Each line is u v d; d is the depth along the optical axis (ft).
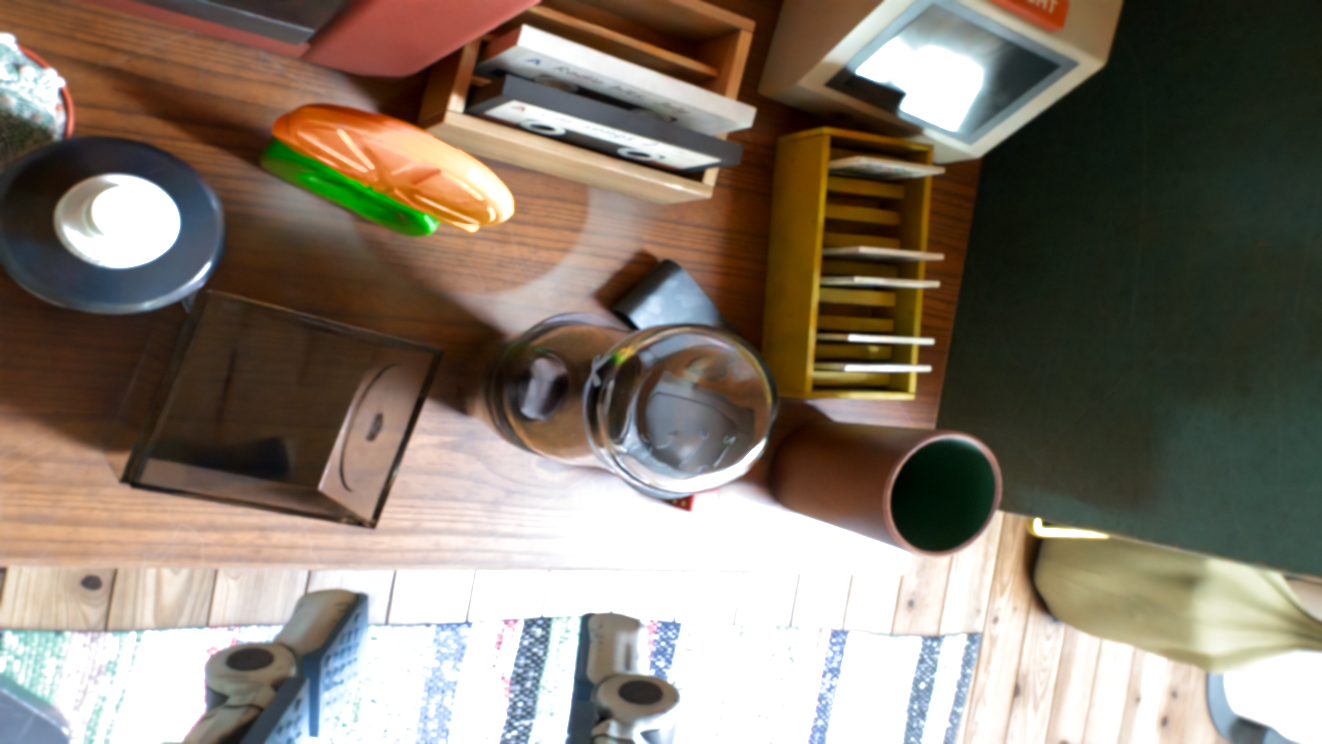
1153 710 6.236
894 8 1.466
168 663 3.602
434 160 1.045
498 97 1.245
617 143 1.385
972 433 2.203
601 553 1.600
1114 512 1.898
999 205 2.235
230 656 0.621
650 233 1.595
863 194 1.697
